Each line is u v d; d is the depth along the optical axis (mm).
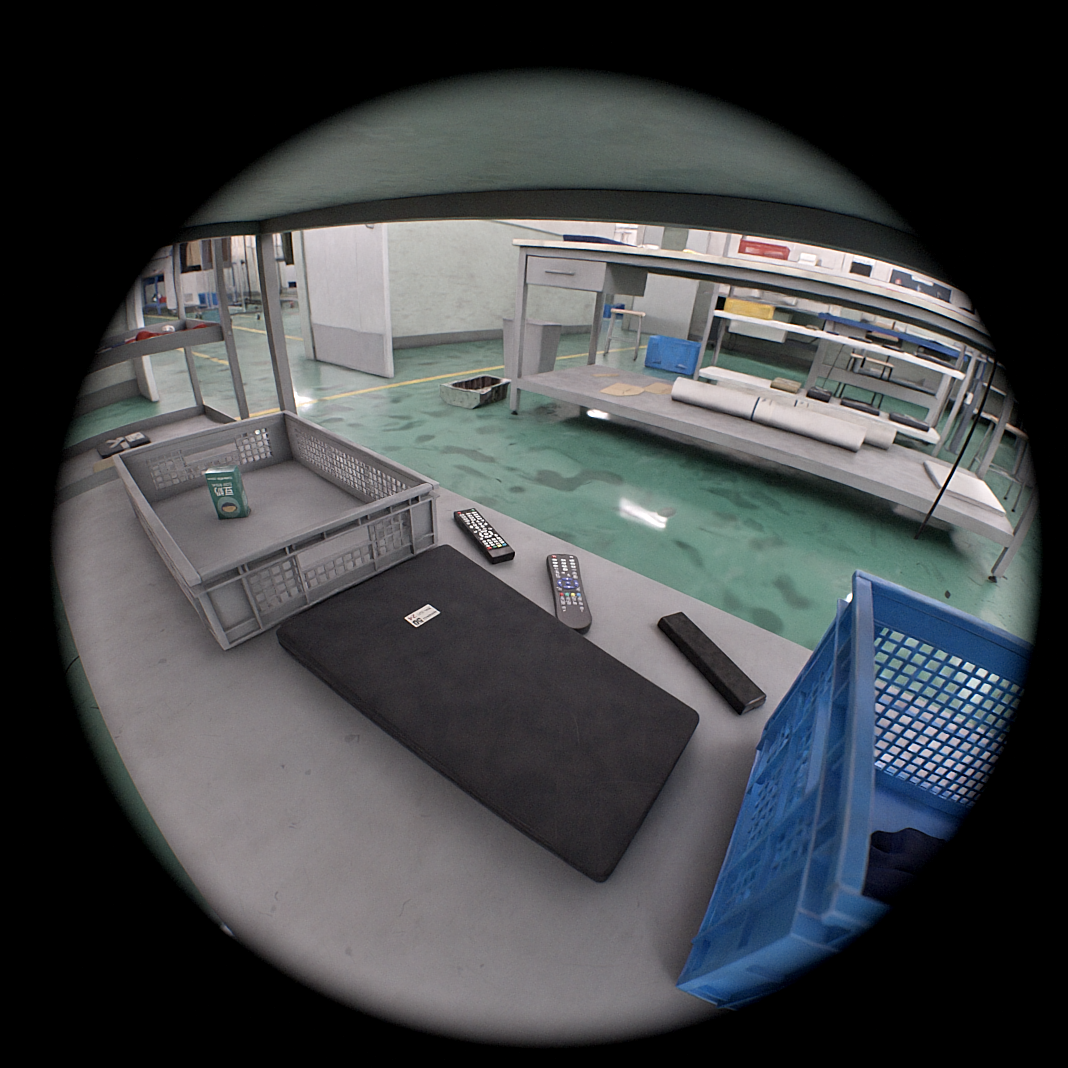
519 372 2236
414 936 348
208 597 537
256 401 2231
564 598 740
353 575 728
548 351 2795
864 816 205
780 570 1295
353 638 597
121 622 605
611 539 1350
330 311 2857
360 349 2842
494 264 4253
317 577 670
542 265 1891
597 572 851
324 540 639
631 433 2283
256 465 1045
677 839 446
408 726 493
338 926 344
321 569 745
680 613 735
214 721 499
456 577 736
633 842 441
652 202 530
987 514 1409
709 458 2079
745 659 688
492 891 390
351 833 419
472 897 383
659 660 670
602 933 366
